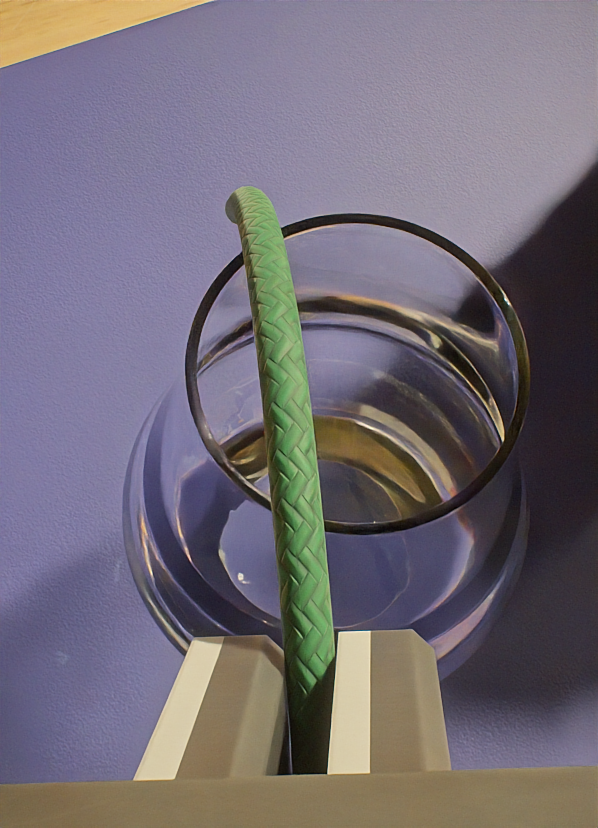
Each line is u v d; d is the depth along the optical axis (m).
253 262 0.154
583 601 0.269
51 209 0.291
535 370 0.283
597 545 0.272
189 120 0.298
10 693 0.260
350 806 0.074
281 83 0.301
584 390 0.282
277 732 0.124
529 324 0.286
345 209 0.293
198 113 0.299
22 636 0.264
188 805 0.076
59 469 0.274
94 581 0.267
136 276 0.287
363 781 0.077
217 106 0.299
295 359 0.142
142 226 0.290
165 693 0.261
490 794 0.075
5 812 0.076
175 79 0.301
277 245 0.156
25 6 0.307
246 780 0.078
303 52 0.304
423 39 0.306
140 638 0.264
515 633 0.267
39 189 0.292
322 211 0.292
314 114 0.299
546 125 0.300
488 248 0.291
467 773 0.077
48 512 0.271
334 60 0.304
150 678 0.262
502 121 0.300
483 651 0.265
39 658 0.262
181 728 0.116
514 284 0.289
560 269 0.290
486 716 0.262
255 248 0.156
